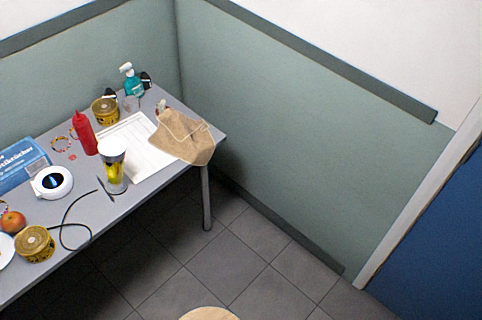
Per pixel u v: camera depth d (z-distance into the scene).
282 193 1.891
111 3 1.394
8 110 1.342
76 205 1.312
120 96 1.639
